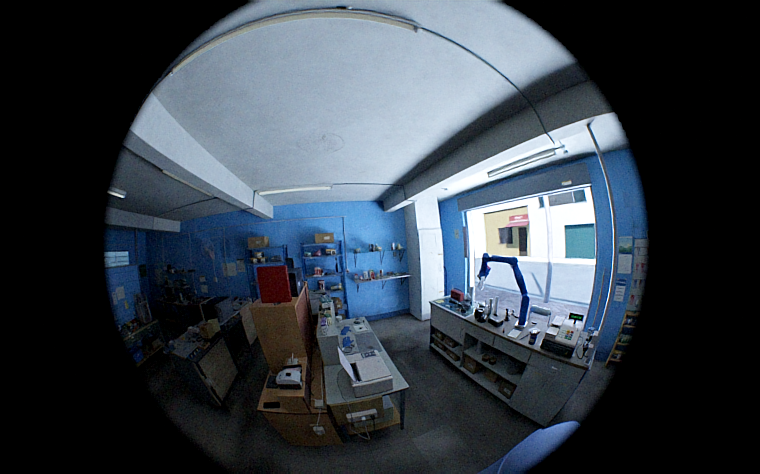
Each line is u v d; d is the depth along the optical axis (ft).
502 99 2.187
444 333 6.984
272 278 4.137
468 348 5.763
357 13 0.626
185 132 1.539
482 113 2.946
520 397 2.358
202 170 2.816
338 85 2.319
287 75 1.717
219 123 2.112
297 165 5.663
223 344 4.664
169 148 1.180
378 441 2.782
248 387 4.328
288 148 4.368
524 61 0.778
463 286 12.281
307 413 2.442
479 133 3.907
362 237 12.639
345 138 4.425
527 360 2.717
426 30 0.938
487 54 1.098
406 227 13.425
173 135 1.139
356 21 0.827
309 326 5.813
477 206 9.958
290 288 4.704
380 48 1.457
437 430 2.913
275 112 2.651
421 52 1.490
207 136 2.263
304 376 3.169
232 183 4.856
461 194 11.707
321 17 0.575
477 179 8.201
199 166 2.624
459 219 12.350
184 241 8.093
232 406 2.760
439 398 4.464
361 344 5.389
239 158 3.983
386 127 4.021
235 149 3.433
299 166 5.781
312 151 4.879
